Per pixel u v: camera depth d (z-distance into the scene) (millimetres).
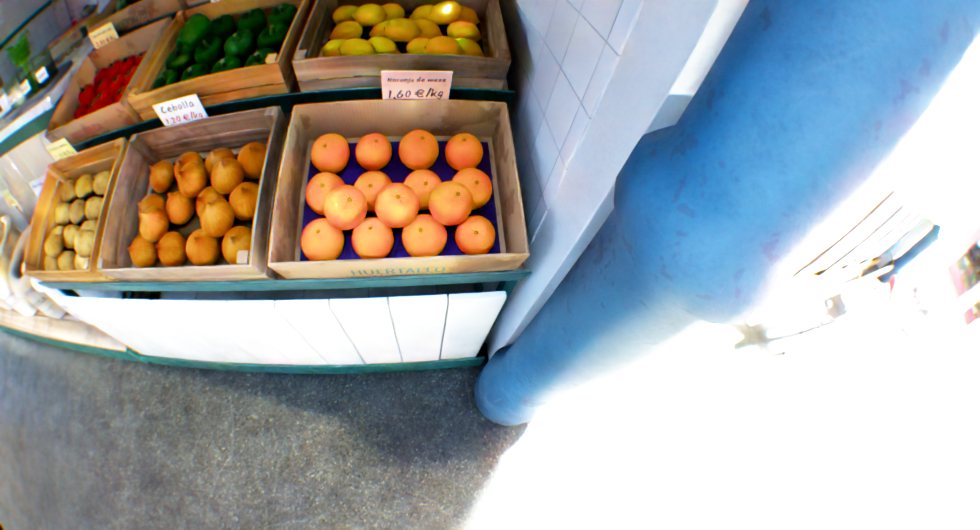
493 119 650
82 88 359
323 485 811
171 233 453
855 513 823
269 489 752
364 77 558
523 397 733
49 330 539
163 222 441
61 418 484
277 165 529
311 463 839
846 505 867
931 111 66
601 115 406
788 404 1208
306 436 881
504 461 965
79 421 539
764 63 145
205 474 700
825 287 1743
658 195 250
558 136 529
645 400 1145
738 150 184
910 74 64
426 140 594
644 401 1143
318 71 516
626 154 363
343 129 609
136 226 462
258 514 693
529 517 873
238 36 503
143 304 478
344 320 657
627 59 335
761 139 165
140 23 442
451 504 863
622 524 882
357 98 598
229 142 557
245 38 509
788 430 1131
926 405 1343
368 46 565
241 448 794
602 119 405
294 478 797
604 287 358
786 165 157
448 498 872
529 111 651
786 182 163
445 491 883
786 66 131
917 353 1722
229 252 471
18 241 380
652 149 274
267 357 832
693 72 261
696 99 225
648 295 303
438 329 770
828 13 90
